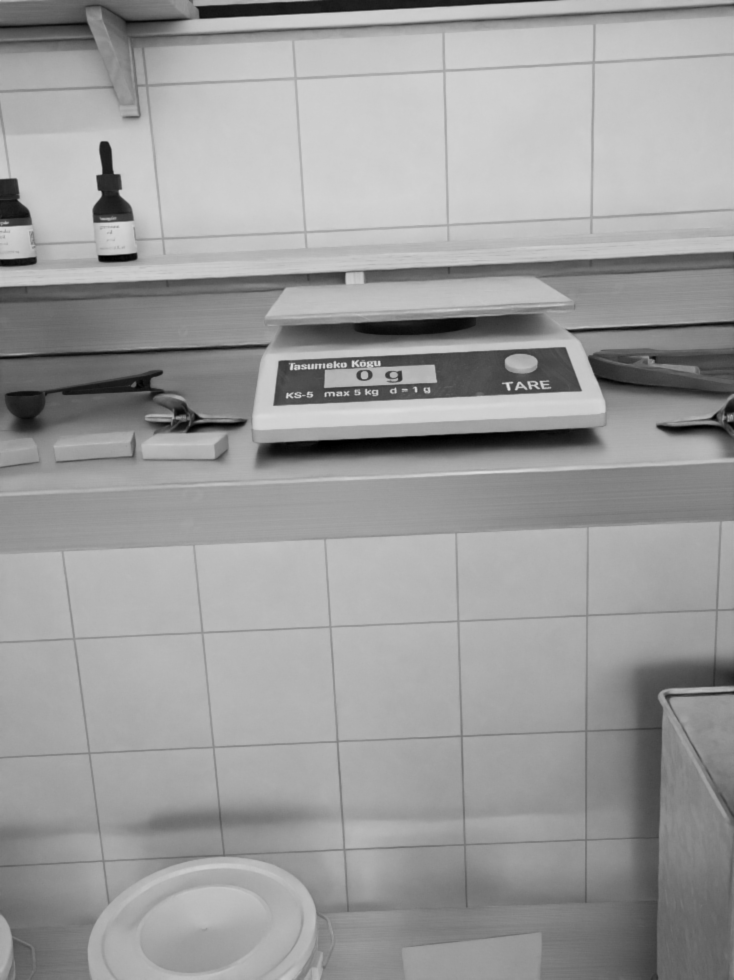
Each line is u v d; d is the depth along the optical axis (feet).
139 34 3.519
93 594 4.111
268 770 4.326
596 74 3.594
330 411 2.284
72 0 3.078
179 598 4.117
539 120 3.634
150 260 3.448
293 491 2.117
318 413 2.283
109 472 2.221
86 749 4.297
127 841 4.416
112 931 3.388
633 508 2.129
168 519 2.133
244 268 3.285
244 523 2.135
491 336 2.620
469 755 4.310
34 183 3.687
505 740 4.291
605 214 3.720
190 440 2.308
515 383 2.345
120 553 4.065
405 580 4.099
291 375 2.424
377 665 4.198
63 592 4.108
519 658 4.191
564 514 2.132
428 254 3.274
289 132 3.642
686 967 3.485
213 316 3.756
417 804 4.372
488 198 3.704
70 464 2.301
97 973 3.198
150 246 3.747
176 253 3.753
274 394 2.354
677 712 3.527
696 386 2.706
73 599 4.117
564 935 4.199
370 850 4.431
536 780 4.342
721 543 4.059
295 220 3.723
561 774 4.334
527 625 4.152
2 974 3.230
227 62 3.581
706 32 3.560
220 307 3.748
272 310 2.621
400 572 4.089
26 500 2.121
